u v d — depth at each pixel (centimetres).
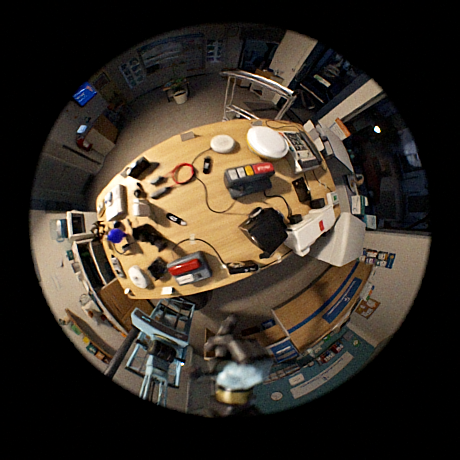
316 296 101.1
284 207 39.1
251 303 126.7
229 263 35.5
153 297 33.5
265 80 31.8
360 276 57.1
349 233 42.3
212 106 114.9
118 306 41.4
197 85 105.6
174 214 34.9
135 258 32.7
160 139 108.2
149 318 28.7
